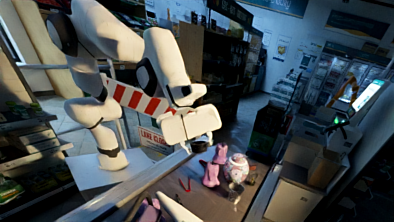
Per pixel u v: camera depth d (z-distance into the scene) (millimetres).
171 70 467
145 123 3202
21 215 1415
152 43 441
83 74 723
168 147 1636
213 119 555
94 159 1132
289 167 1807
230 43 3025
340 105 4992
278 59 7043
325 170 1510
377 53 5715
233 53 3410
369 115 1759
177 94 486
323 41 6276
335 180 1513
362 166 1425
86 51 621
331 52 5869
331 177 1528
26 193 1417
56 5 2520
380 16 5487
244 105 5649
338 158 1575
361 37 5887
